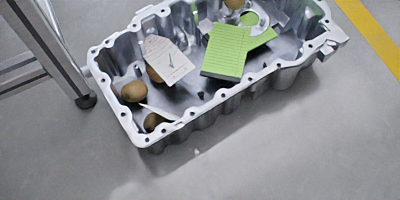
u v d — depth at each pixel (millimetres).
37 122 712
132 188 654
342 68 743
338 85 727
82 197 650
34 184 661
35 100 732
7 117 718
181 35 735
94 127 704
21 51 781
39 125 709
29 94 738
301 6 715
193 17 694
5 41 793
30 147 691
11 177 668
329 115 701
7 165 677
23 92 740
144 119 662
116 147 686
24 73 552
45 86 744
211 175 660
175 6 696
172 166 669
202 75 685
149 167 669
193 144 685
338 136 683
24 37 487
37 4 480
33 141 696
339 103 711
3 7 431
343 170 657
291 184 649
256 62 748
